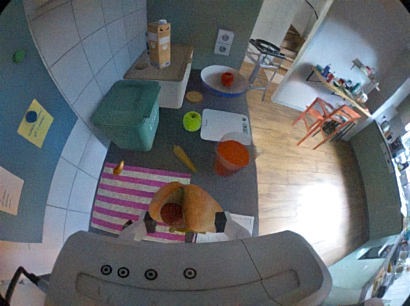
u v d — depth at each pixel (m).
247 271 0.069
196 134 0.587
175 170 0.506
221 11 0.476
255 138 1.785
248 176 0.538
